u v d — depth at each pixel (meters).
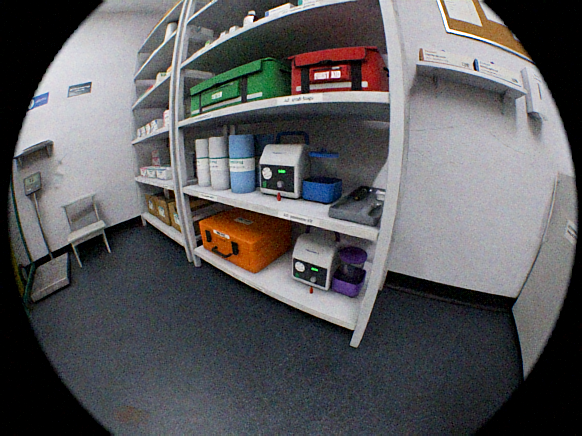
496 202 0.613
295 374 0.593
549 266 0.324
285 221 1.137
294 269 0.893
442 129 0.689
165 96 1.259
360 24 0.458
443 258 0.840
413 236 0.911
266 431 0.365
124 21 0.815
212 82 0.748
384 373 0.555
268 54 0.789
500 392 0.221
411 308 0.862
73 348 0.377
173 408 0.375
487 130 0.554
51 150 0.758
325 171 1.079
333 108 0.590
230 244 0.994
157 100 1.311
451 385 0.400
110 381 0.355
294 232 1.316
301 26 0.518
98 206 1.352
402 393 0.451
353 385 0.529
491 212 0.640
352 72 0.474
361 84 0.475
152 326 0.715
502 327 0.533
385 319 0.823
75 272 0.893
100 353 0.453
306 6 0.396
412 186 0.852
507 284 0.616
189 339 0.698
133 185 1.669
